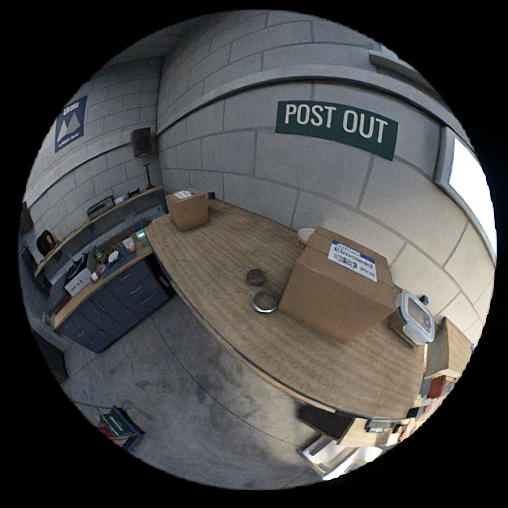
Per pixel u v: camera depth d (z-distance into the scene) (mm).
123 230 1158
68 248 516
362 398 109
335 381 161
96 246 883
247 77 257
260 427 563
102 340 697
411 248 269
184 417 527
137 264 1045
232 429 522
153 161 1146
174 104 575
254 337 246
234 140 520
